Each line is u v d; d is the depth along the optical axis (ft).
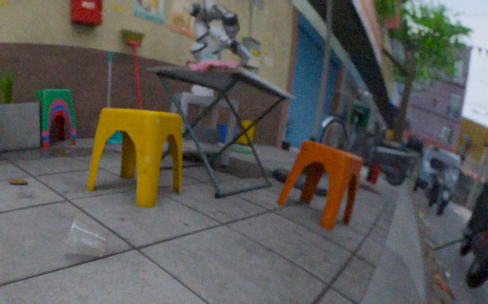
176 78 3.820
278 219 2.957
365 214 3.613
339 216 3.298
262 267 1.998
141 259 2.107
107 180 4.039
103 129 3.105
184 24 7.425
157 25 7.142
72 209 3.011
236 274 1.918
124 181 4.011
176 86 8.736
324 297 1.624
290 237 2.513
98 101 7.903
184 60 8.262
